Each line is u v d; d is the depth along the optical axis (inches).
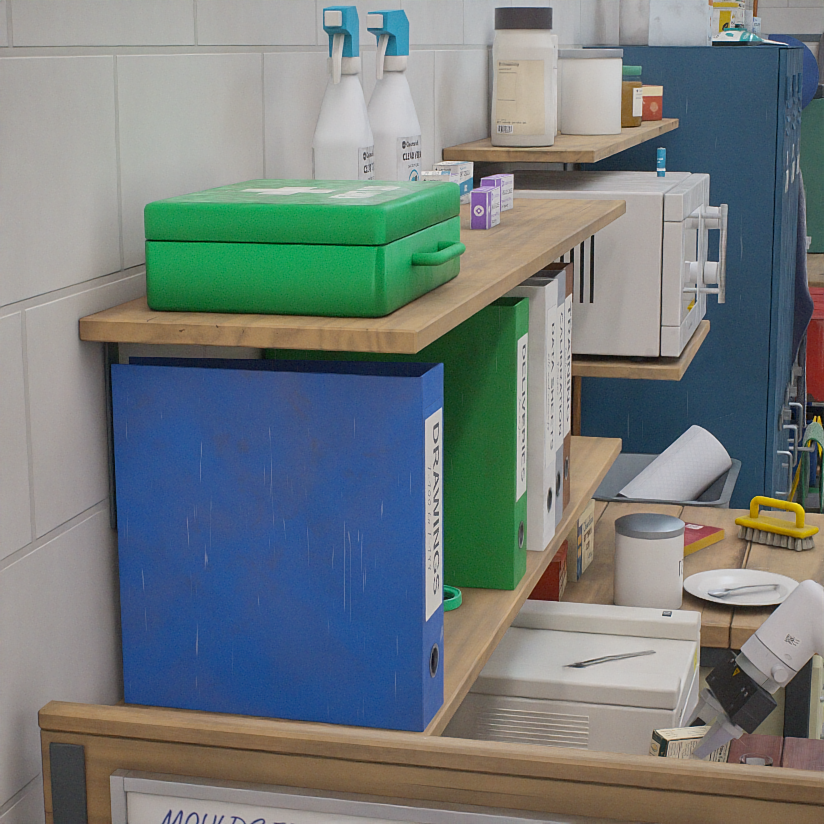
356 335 57.96
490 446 76.96
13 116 55.15
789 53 155.43
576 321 111.02
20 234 55.99
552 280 84.23
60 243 58.81
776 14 376.46
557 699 97.63
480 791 53.70
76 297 60.20
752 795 51.44
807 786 50.98
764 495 159.75
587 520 123.08
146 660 64.19
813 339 234.79
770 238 155.05
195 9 69.43
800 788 51.04
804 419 192.84
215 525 62.41
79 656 61.76
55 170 58.18
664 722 96.33
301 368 62.83
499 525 77.56
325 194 64.01
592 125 124.89
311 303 60.20
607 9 174.56
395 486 60.37
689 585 117.47
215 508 62.28
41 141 57.10
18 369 56.30
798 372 191.63
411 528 60.52
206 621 63.24
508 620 75.13
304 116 83.36
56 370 58.97
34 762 58.67
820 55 372.52
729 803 51.83
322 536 61.43
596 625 108.53
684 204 108.96
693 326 118.28
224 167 73.38
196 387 61.56
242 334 58.93
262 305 60.65
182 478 62.38
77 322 60.37
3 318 55.15
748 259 155.88
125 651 64.34
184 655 63.74
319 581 61.79
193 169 70.04
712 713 94.12
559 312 86.19
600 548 128.62
